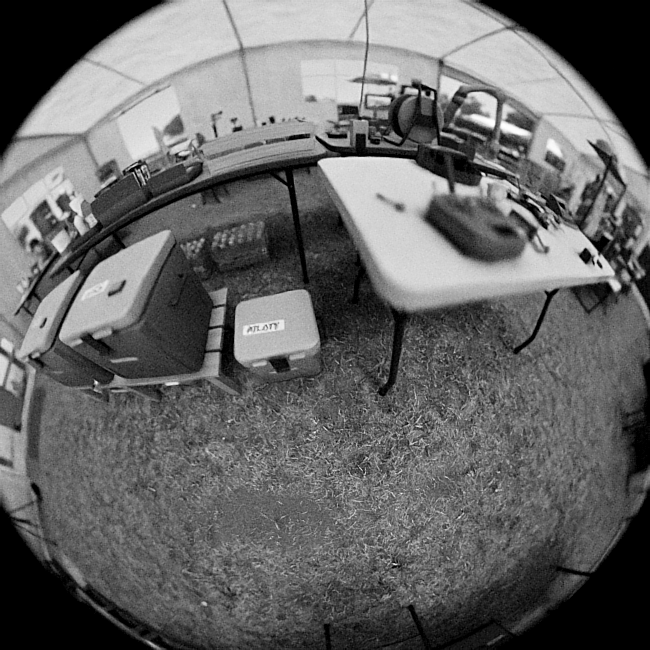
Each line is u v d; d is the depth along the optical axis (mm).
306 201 1865
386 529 564
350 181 394
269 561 500
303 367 823
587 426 536
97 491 542
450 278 223
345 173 429
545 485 477
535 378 790
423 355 951
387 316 1058
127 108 963
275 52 1078
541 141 1680
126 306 341
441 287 219
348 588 415
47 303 409
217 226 1760
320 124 2232
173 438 786
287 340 698
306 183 2151
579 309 1012
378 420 809
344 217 356
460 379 868
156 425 816
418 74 1372
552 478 480
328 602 373
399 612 294
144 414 844
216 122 1866
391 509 610
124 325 355
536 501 449
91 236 532
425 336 1005
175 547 479
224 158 537
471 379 861
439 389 856
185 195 617
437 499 602
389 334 1025
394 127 669
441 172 425
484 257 224
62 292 410
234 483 692
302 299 787
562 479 441
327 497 660
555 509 364
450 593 299
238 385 892
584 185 1747
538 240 287
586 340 848
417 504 606
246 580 432
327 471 717
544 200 463
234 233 1272
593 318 942
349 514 616
